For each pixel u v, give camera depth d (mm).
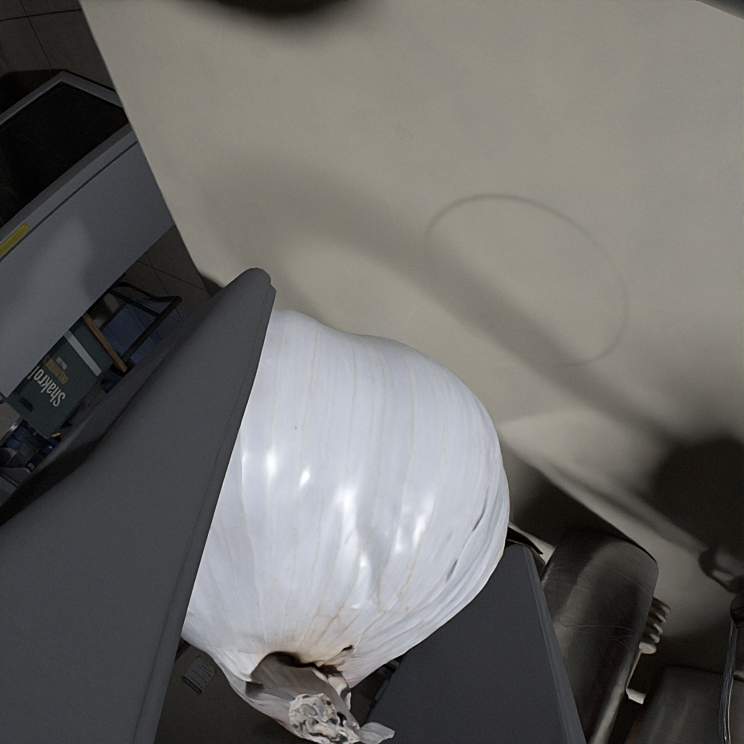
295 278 213
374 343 63
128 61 161
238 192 189
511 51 97
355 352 58
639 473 181
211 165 184
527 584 70
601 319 140
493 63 102
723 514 169
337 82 127
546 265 137
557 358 162
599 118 98
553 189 118
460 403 56
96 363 2129
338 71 124
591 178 110
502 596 71
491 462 55
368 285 189
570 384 168
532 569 72
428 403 54
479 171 126
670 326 127
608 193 110
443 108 117
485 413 60
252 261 221
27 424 3766
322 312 222
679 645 287
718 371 127
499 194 128
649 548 218
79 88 1447
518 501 255
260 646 51
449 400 56
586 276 132
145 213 1612
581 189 113
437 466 51
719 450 148
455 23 99
